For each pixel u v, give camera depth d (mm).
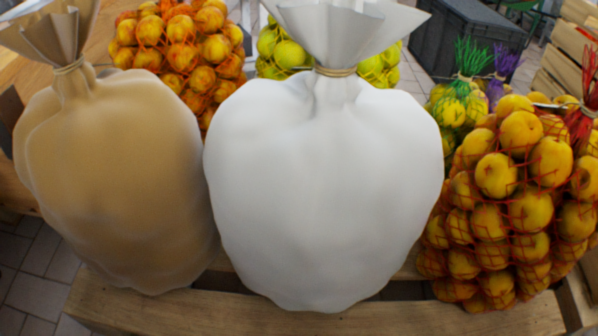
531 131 348
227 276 812
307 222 354
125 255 454
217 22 648
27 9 1088
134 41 640
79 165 343
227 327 580
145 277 526
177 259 515
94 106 383
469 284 518
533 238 379
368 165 325
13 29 273
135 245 456
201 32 664
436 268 561
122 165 369
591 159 308
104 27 864
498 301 500
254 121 367
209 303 614
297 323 590
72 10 293
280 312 606
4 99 514
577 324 542
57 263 796
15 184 685
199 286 787
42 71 627
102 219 399
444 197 528
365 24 253
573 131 357
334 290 471
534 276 407
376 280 476
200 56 686
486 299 535
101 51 874
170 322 579
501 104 422
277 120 376
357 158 329
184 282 583
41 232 869
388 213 356
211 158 398
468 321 576
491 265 435
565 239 354
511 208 381
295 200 341
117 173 369
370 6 270
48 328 652
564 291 620
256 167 352
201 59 692
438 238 540
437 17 1448
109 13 874
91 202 364
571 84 678
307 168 334
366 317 597
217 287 788
